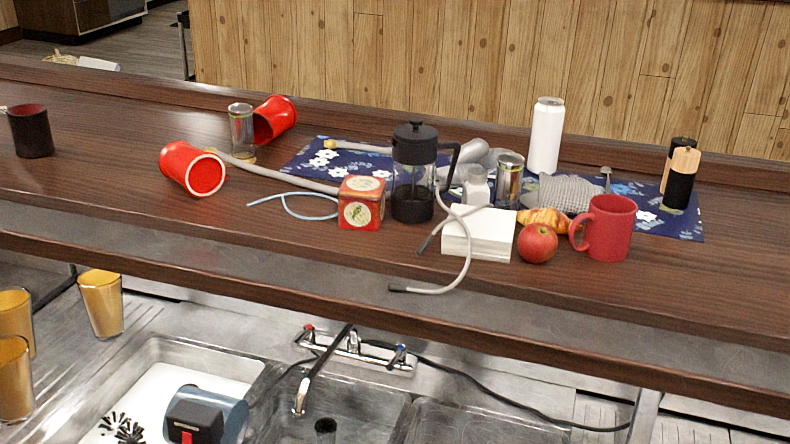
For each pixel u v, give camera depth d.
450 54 3.151
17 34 6.370
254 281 1.202
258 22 3.363
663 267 1.255
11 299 1.438
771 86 2.825
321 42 3.311
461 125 1.764
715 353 1.091
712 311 1.141
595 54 2.967
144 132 1.737
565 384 1.429
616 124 3.068
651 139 3.052
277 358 1.479
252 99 1.892
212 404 1.196
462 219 1.268
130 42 6.492
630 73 2.959
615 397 1.443
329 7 3.225
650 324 1.144
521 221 1.370
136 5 6.904
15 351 1.307
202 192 1.434
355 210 1.319
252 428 1.279
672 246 1.322
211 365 1.519
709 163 1.605
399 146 1.302
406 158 1.304
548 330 1.127
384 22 3.178
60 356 1.478
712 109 2.926
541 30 2.990
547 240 1.217
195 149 1.433
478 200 1.368
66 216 1.408
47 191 1.439
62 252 1.302
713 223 1.409
